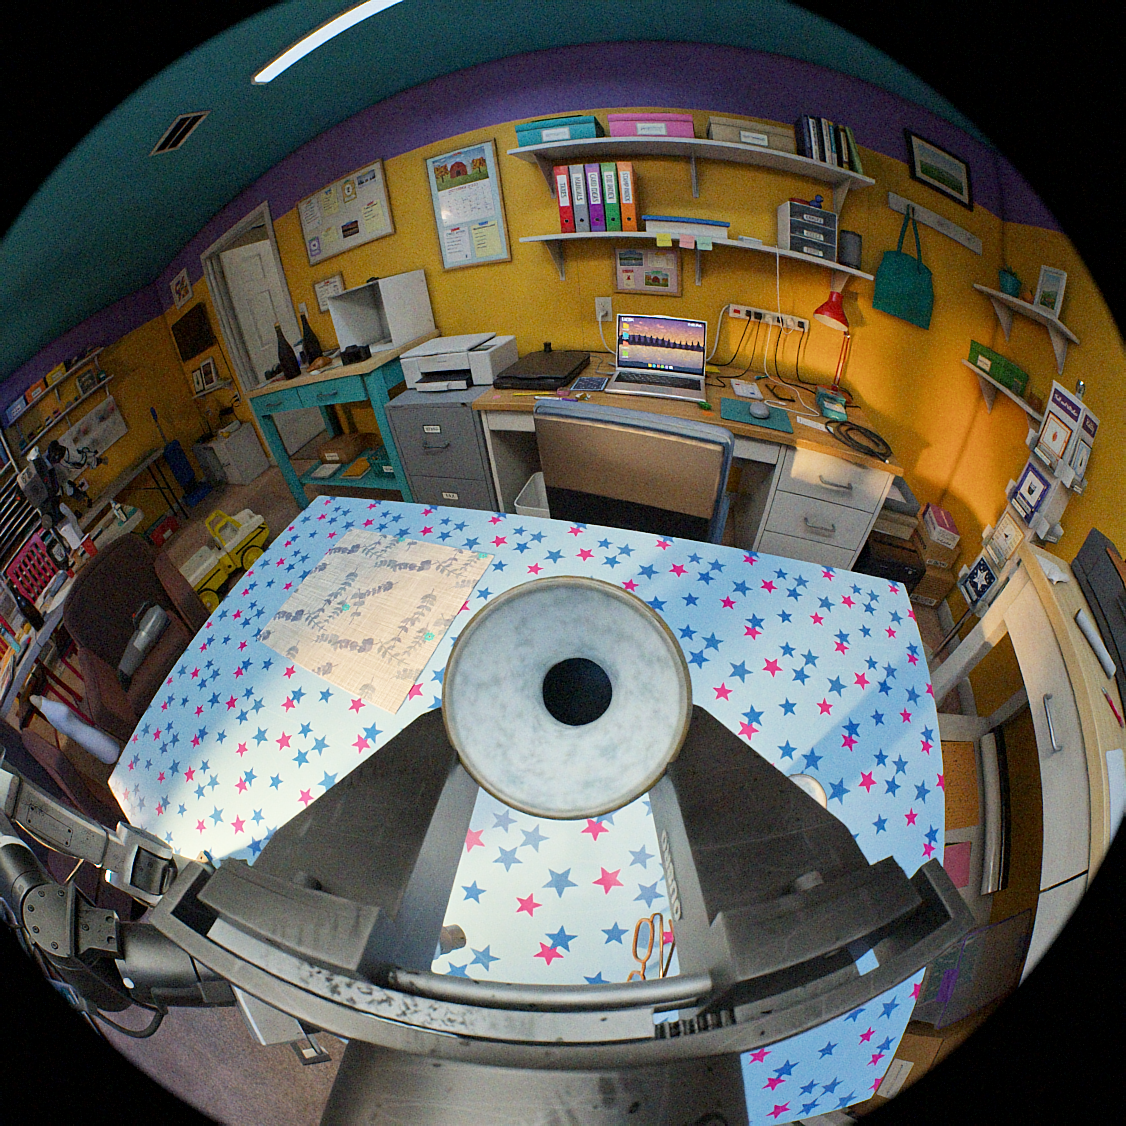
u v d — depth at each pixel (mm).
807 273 971
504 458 1513
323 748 493
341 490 2446
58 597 910
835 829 52
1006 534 570
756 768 75
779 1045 138
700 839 59
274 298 2294
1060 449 287
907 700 416
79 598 864
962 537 1091
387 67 456
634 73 526
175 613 1309
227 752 482
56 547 876
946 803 580
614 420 751
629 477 814
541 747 104
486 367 1398
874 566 1128
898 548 1114
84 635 883
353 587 718
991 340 625
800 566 637
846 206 662
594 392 1220
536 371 1305
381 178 1109
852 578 600
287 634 651
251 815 410
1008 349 536
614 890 342
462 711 99
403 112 802
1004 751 535
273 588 748
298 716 531
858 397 1226
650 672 96
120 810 698
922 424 1120
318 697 555
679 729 84
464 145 943
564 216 1008
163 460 2589
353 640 628
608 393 1206
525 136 774
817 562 1218
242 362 2298
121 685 900
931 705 395
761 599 599
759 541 1267
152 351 2049
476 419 1402
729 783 72
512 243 1311
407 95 717
